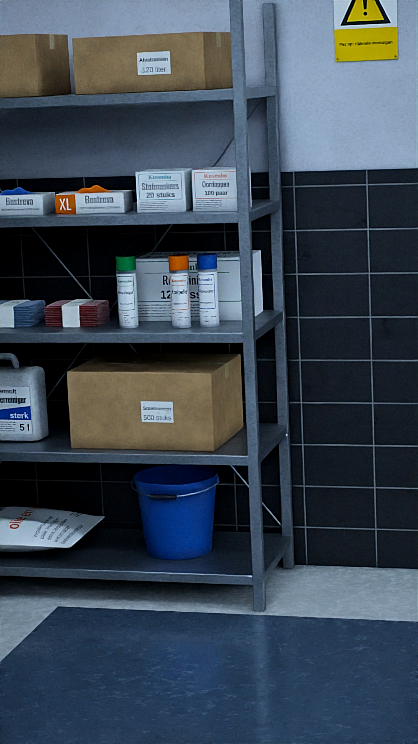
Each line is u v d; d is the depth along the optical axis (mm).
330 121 5497
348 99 5468
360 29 5412
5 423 5583
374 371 5612
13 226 5296
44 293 5857
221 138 5600
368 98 5451
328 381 5659
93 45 5205
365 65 5433
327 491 5734
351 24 5416
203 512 5513
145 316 5513
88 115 5702
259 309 5560
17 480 6021
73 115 5715
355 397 5646
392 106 5436
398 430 5630
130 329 5342
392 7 5373
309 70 5482
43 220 5267
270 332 5677
